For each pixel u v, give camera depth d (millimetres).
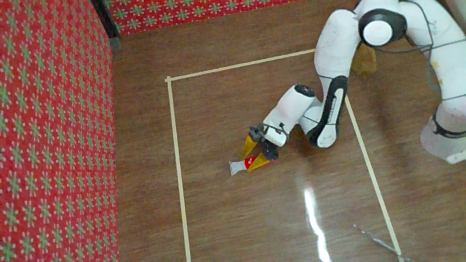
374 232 1513
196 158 1717
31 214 1009
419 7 1236
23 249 947
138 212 1636
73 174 1298
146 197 1661
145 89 1899
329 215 1557
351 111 1744
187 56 1961
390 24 1223
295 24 1984
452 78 1299
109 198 1585
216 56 1944
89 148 1477
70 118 1359
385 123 1704
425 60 1822
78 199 1300
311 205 1581
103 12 1888
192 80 1896
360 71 1814
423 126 1682
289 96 1490
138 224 1614
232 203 1615
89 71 1636
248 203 1608
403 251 1473
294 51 1913
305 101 1478
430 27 1250
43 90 1202
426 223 1509
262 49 1936
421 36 1272
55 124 1238
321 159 1661
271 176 1649
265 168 1667
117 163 1742
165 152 1743
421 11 1240
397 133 1679
